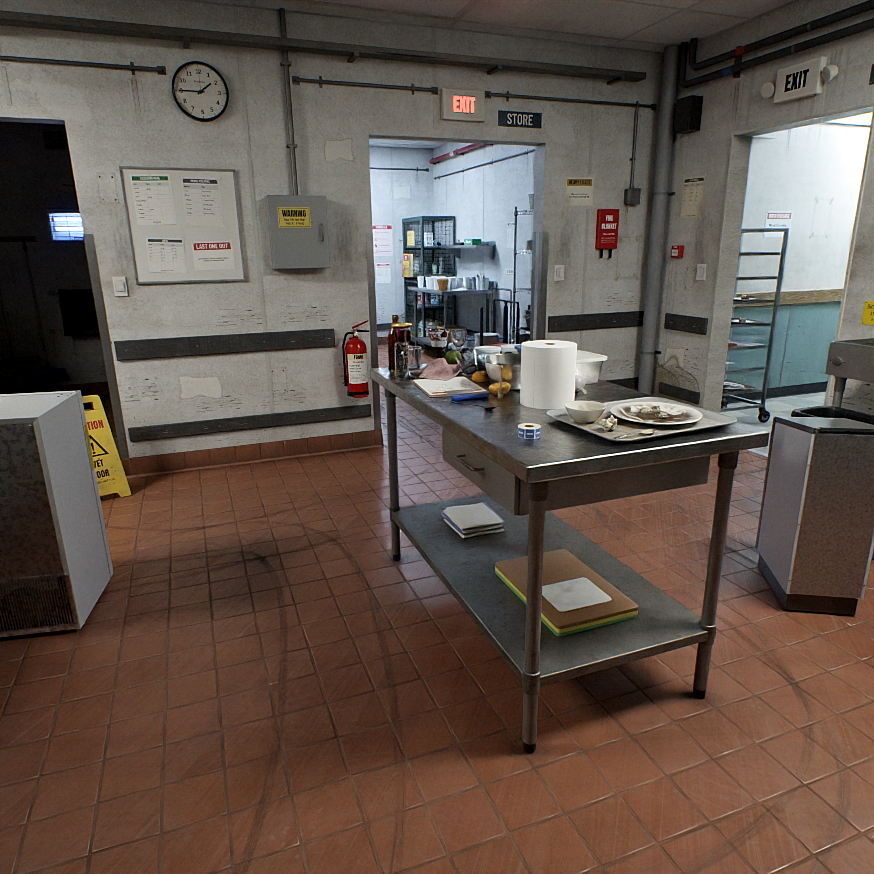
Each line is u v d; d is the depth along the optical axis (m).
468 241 7.939
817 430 2.310
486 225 7.830
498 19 3.969
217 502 3.728
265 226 4.055
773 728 1.932
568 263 4.893
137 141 3.689
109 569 2.835
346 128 4.072
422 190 9.237
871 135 3.419
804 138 5.374
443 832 1.605
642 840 1.575
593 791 1.719
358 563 2.981
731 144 4.274
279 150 3.967
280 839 1.592
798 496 2.417
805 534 2.428
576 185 4.744
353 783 1.757
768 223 5.472
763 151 5.261
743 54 4.055
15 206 5.907
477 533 2.651
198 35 3.525
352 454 4.559
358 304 4.399
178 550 3.135
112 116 3.615
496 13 3.866
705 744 1.875
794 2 3.749
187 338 4.045
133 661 2.291
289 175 4.026
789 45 3.810
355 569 2.925
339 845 1.574
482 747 1.876
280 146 3.963
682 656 2.276
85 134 3.592
